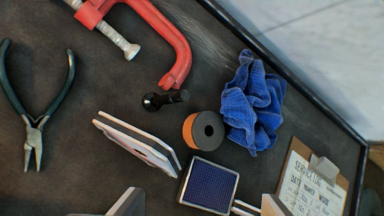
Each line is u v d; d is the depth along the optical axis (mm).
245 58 397
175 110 359
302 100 523
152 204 332
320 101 533
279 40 504
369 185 784
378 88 528
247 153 429
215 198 373
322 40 464
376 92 542
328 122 571
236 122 363
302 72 571
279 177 469
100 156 300
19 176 257
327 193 541
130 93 325
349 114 660
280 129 480
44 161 269
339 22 416
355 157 627
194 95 378
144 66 338
